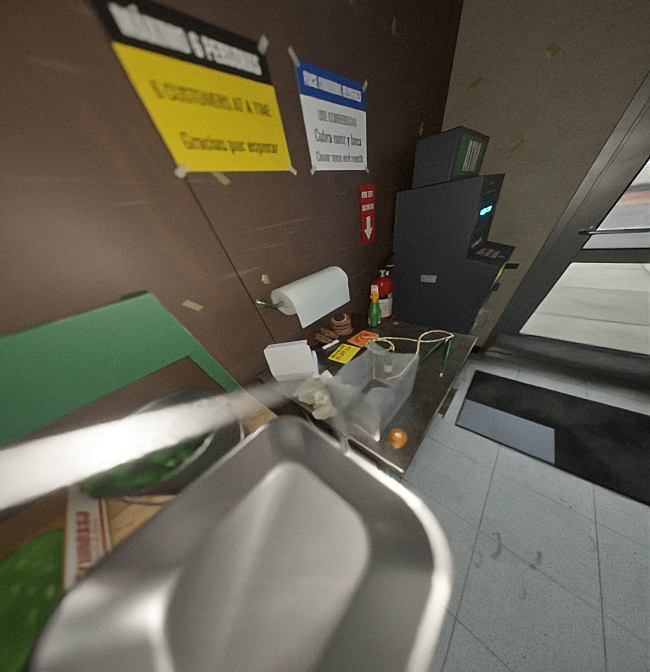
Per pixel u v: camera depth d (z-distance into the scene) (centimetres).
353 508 27.2
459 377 143.5
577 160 77.6
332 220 66.8
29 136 25.0
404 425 46.4
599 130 71.1
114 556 22.5
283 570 23.5
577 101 70.0
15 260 27.7
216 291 48.9
